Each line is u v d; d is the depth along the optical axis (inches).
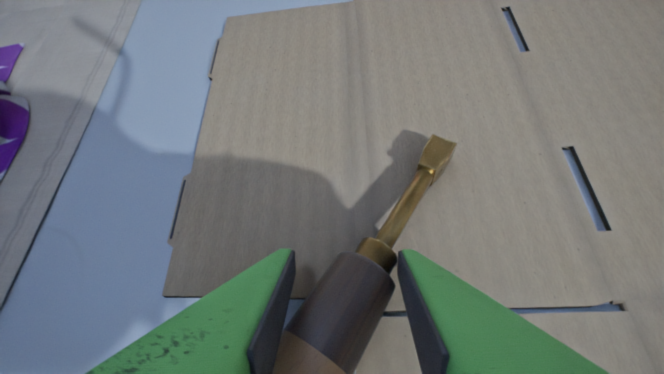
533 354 2.30
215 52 7.60
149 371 2.19
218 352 2.38
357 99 6.45
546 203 5.00
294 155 5.94
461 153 5.59
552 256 4.62
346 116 6.27
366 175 5.59
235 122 6.48
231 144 6.21
